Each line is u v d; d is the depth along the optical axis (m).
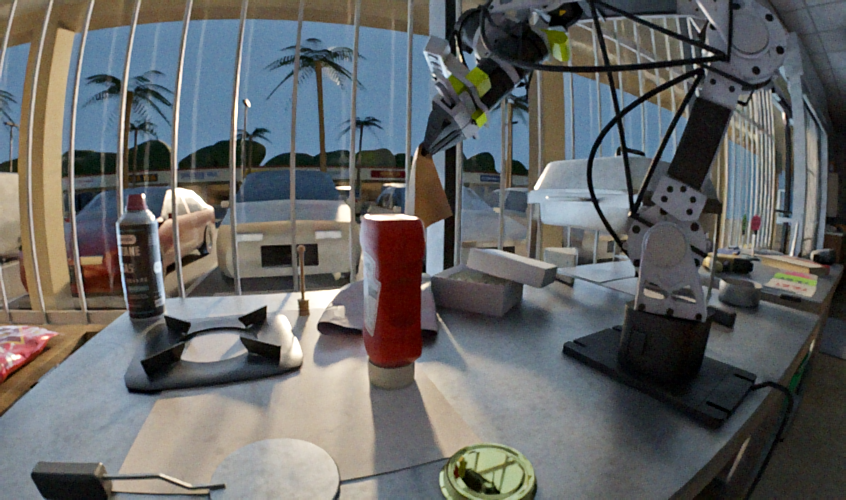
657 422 0.230
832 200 2.863
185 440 0.205
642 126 1.028
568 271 0.644
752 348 0.325
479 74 0.354
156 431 0.206
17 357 0.280
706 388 0.249
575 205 0.604
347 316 0.466
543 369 0.347
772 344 0.323
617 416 0.249
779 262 0.770
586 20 0.356
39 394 0.200
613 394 0.284
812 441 0.800
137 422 0.211
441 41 0.378
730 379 0.254
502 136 0.825
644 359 0.300
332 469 0.199
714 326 0.417
